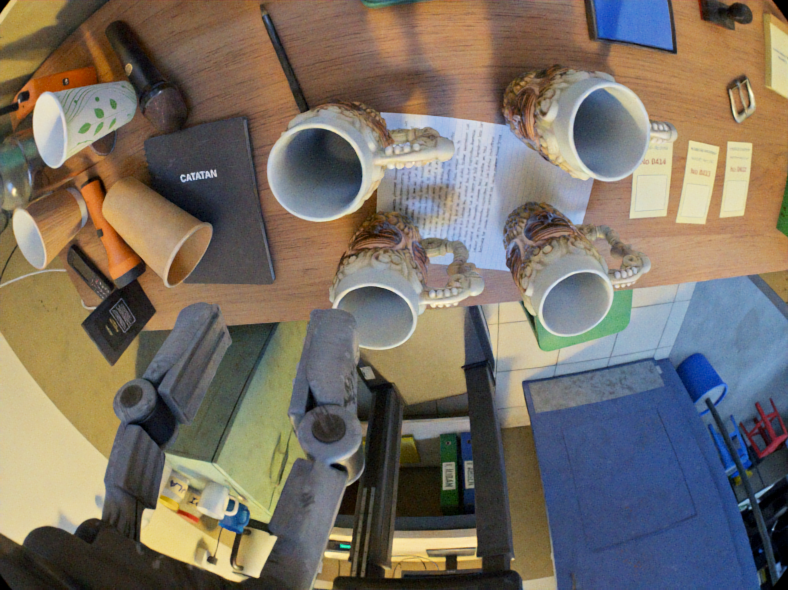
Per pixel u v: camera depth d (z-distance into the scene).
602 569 0.764
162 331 0.963
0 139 0.345
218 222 0.381
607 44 0.239
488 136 0.317
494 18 0.246
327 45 0.274
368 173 0.211
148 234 0.312
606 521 0.910
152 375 0.070
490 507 0.743
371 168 0.218
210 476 0.767
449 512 1.272
